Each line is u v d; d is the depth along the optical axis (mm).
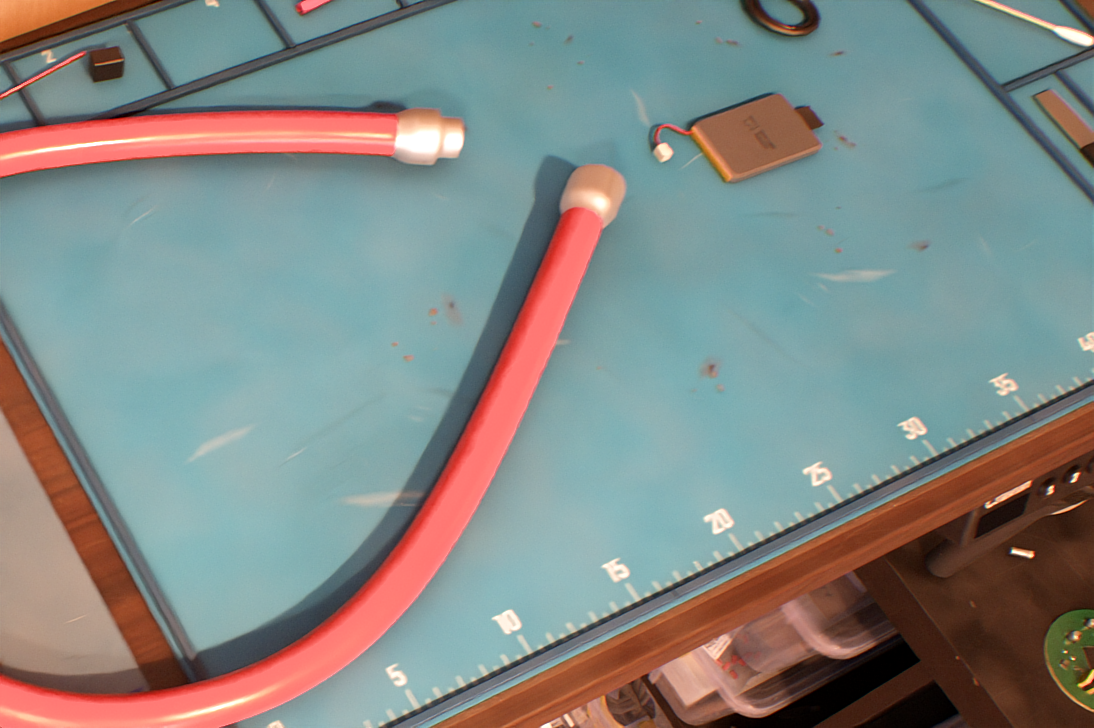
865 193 647
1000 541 1008
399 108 650
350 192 629
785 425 594
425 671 539
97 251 607
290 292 605
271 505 563
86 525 557
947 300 625
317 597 549
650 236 629
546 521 568
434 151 620
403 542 544
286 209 623
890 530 580
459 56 665
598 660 548
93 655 534
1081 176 655
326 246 616
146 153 618
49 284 599
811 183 647
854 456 590
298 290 606
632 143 650
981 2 696
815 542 575
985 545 1016
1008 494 655
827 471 586
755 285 622
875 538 578
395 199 629
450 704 531
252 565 552
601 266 621
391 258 616
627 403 593
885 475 587
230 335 594
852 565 597
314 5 667
